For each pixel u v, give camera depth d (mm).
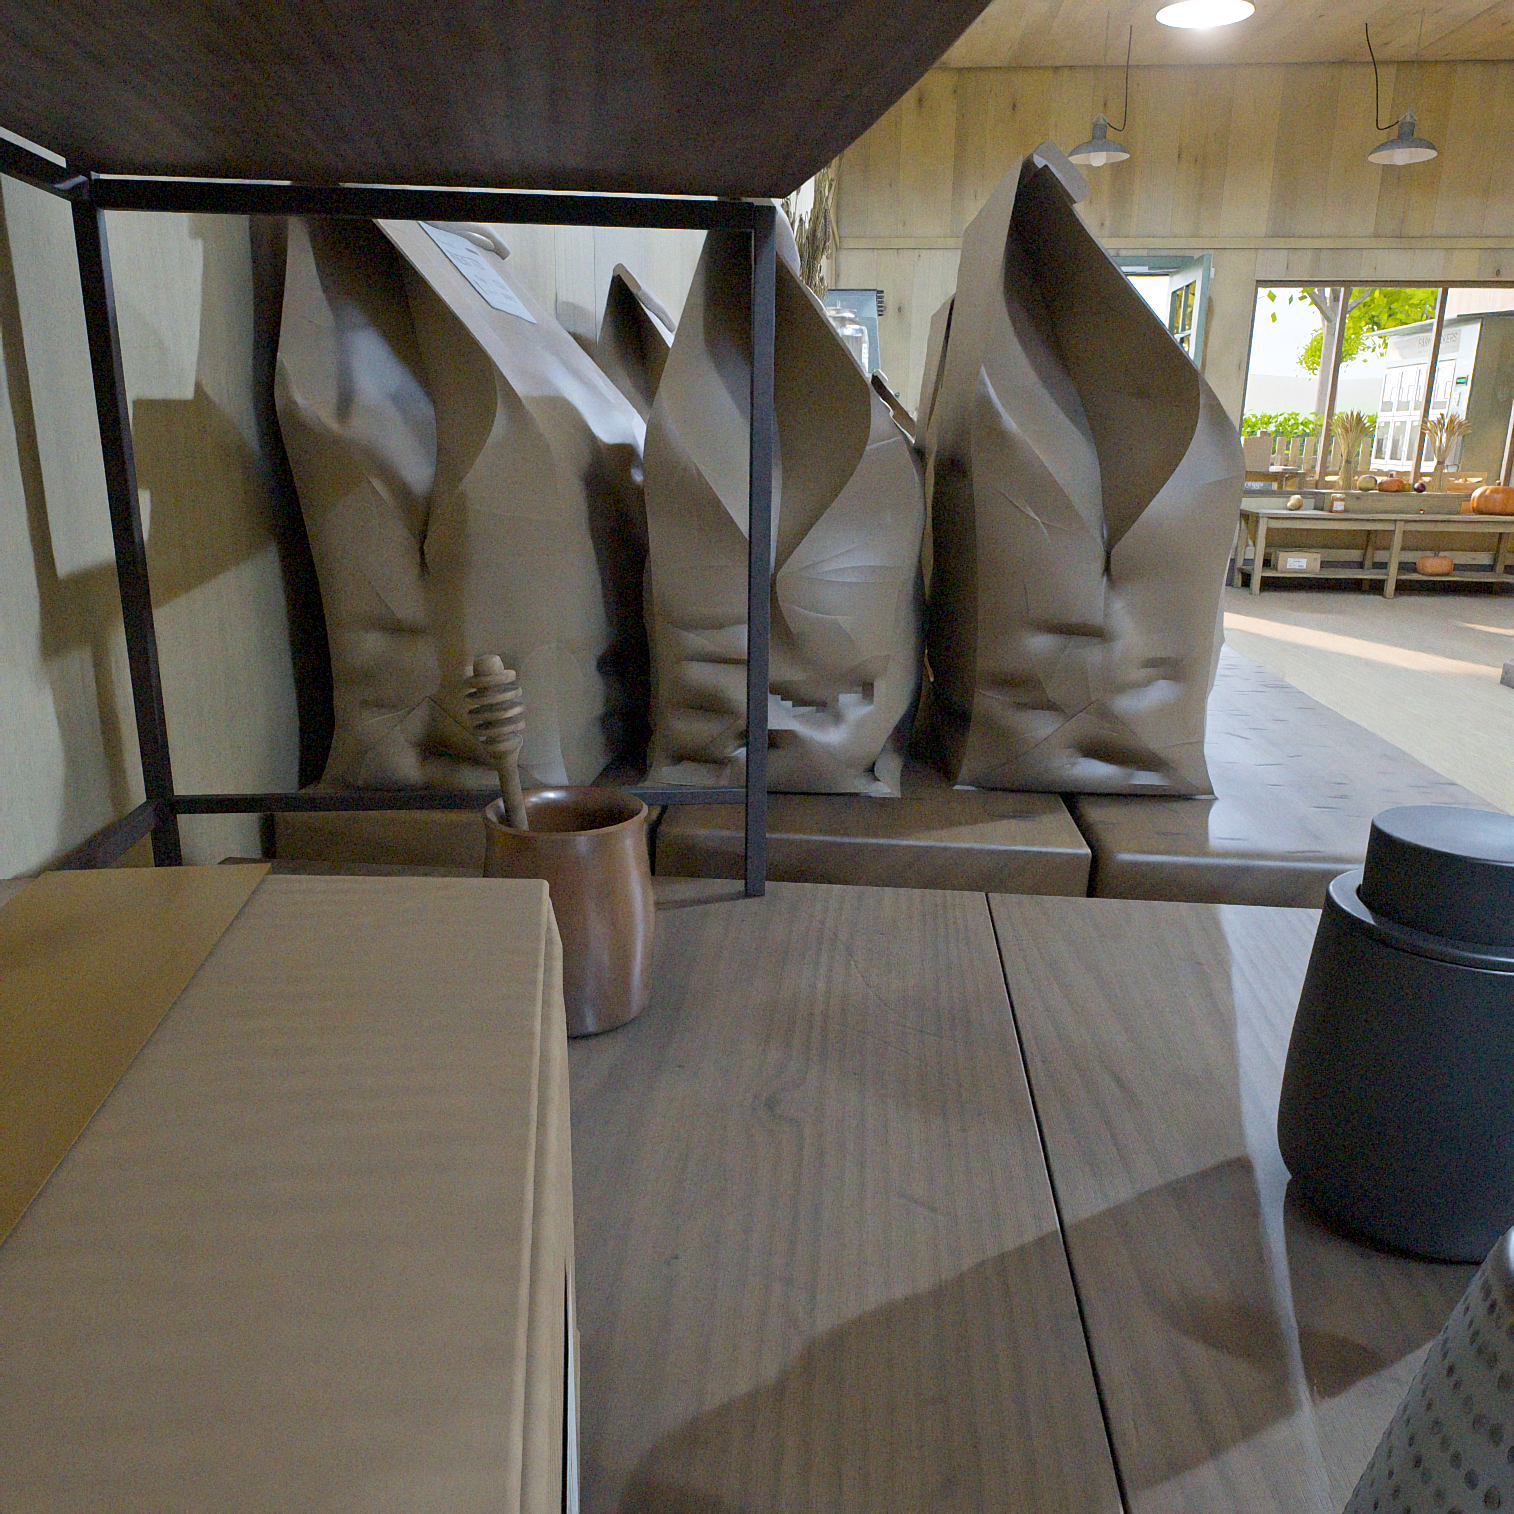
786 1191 377
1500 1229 335
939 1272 342
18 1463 115
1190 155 7880
